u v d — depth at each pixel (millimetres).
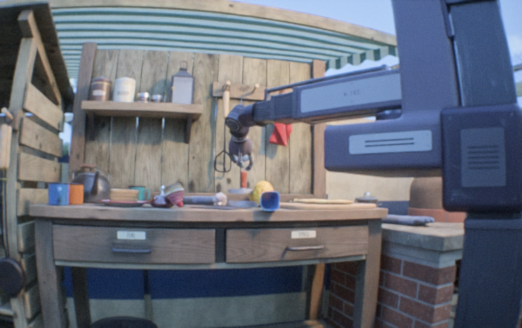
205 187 1675
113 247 1035
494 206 449
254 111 1078
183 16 2260
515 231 437
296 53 3068
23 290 958
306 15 2194
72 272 1437
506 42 453
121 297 1662
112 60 1557
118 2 1833
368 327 1321
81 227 1013
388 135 586
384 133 591
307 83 975
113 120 1555
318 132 1827
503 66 461
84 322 1436
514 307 422
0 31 964
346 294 1708
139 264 1082
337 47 2845
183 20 2326
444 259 1112
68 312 1477
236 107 1159
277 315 1946
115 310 1645
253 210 1188
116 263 1059
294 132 1820
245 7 2070
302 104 933
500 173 444
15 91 958
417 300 1198
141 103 1450
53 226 984
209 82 1698
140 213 1063
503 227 450
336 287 1814
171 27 2435
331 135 663
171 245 1099
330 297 1870
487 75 481
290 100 973
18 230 950
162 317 1741
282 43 2803
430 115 543
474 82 498
